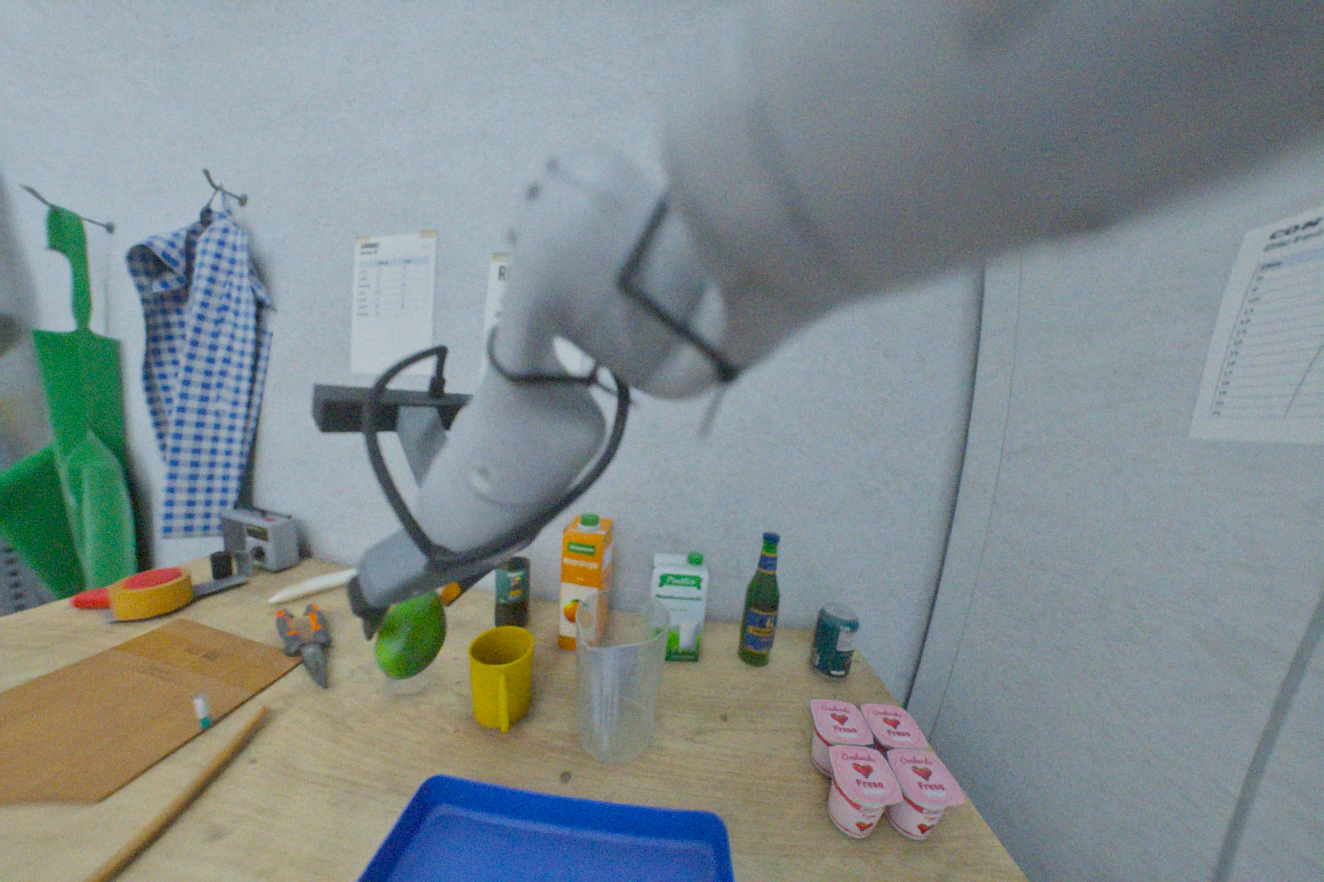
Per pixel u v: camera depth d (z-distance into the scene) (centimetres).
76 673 32.9
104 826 22.2
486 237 63.0
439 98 60.5
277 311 67.8
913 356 59.7
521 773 33.8
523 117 60.0
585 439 16.0
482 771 33.4
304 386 69.1
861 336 60.1
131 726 28.4
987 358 54.6
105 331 72.7
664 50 56.7
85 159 67.7
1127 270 31.8
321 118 62.4
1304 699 20.5
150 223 68.2
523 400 13.2
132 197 67.9
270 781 27.2
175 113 64.6
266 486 72.6
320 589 60.0
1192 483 25.9
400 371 20.8
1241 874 22.4
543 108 59.5
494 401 13.6
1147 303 29.9
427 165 62.2
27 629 38.6
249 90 62.7
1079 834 30.3
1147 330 30.0
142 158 66.5
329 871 21.8
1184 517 26.3
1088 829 29.6
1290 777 21.0
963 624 54.5
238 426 67.3
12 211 70.8
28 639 37.1
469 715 40.2
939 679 57.6
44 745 26.5
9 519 64.8
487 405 14.1
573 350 63.9
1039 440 44.2
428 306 65.0
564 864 25.7
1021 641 43.1
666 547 66.8
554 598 69.7
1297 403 21.2
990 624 49.0
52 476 68.0
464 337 65.3
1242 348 23.3
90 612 42.3
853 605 65.4
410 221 63.6
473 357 65.6
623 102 58.5
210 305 60.7
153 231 68.4
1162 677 26.3
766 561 53.9
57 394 65.8
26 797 23.5
